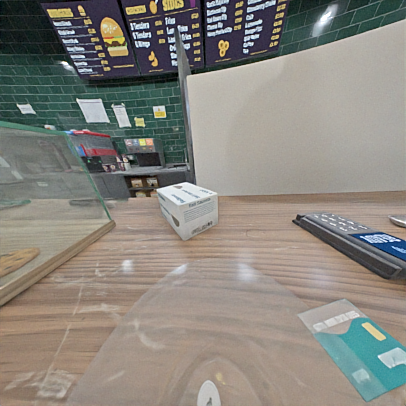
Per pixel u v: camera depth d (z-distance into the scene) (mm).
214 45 1635
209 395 119
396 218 349
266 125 631
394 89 551
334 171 692
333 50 519
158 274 234
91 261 279
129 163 2274
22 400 138
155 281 222
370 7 1538
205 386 123
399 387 131
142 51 1726
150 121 2148
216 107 622
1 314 207
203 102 620
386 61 524
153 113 2093
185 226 298
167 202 338
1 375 154
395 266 203
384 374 136
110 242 333
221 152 708
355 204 449
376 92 557
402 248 225
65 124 2331
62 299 213
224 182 785
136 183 2055
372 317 172
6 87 2203
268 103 595
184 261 256
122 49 1740
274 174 729
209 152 716
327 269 229
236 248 281
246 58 1669
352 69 535
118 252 296
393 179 686
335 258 249
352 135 620
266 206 473
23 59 2024
